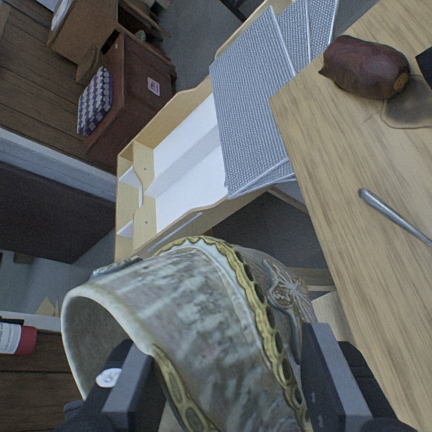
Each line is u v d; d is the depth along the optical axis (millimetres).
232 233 1681
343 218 474
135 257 132
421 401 351
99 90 2047
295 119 594
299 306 129
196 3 2763
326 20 868
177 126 1463
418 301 380
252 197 1029
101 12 2255
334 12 858
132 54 2301
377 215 442
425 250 390
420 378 358
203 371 92
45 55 2414
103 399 80
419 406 351
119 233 1340
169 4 3166
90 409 77
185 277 114
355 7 1561
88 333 150
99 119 2077
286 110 616
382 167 456
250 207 1648
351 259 448
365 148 482
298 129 582
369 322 409
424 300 376
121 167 1536
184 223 1094
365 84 457
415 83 458
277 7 1120
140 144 1510
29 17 2486
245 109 948
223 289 113
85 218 2428
